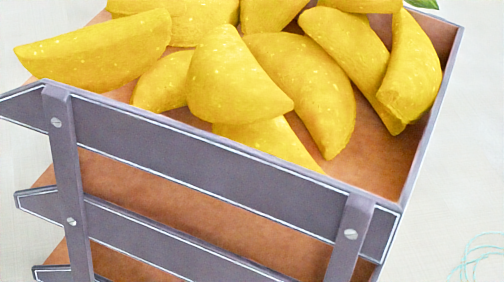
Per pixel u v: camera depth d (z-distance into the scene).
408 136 0.525
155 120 0.476
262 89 0.457
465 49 0.979
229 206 0.643
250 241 0.617
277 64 0.520
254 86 0.460
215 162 0.475
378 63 0.497
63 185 0.581
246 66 0.473
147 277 0.744
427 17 0.545
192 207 0.645
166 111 0.555
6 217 0.819
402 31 0.499
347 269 0.468
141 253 0.609
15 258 0.782
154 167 0.514
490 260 0.736
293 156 0.472
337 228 0.456
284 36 0.524
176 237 0.564
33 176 0.856
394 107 0.464
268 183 0.462
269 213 0.483
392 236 0.432
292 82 0.511
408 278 0.730
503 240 0.752
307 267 0.597
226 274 0.564
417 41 0.487
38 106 0.533
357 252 0.450
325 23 0.484
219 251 0.548
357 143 0.523
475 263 0.730
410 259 0.745
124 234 0.601
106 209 0.587
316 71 0.504
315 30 0.488
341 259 0.464
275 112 0.458
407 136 0.525
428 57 0.482
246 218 0.633
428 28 0.552
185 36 0.596
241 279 0.558
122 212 0.579
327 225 0.460
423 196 0.799
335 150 0.504
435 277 0.728
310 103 0.504
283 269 0.597
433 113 0.466
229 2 0.609
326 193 0.439
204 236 0.624
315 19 0.482
